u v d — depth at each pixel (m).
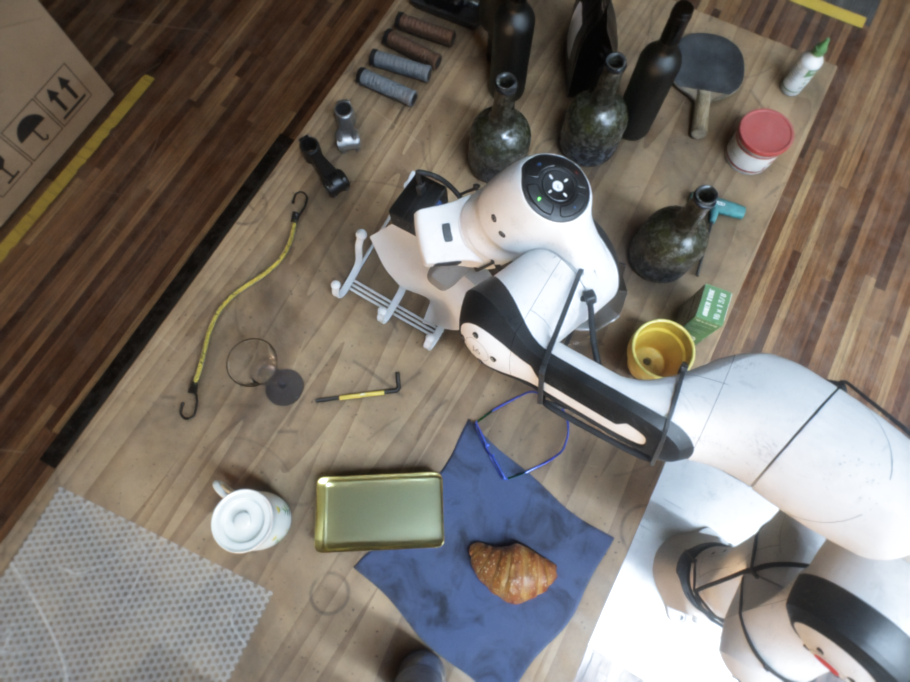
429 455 0.992
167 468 0.984
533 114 1.190
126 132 2.173
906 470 0.429
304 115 2.200
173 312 1.063
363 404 1.017
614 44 1.094
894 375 1.924
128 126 2.181
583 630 0.916
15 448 1.841
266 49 2.285
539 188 0.536
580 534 0.956
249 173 2.127
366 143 1.168
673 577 1.046
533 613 0.922
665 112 1.193
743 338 1.957
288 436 1.000
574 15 1.113
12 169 1.999
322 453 0.992
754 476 0.480
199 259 2.024
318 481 0.930
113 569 0.938
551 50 1.236
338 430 1.004
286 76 2.250
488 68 1.222
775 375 0.479
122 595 0.928
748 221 1.123
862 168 2.146
